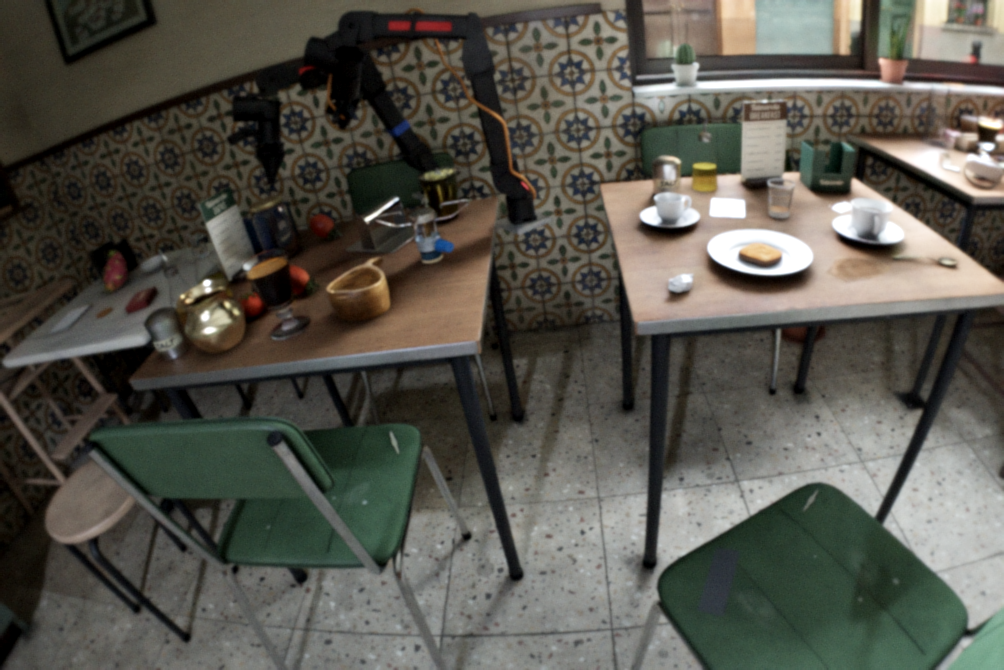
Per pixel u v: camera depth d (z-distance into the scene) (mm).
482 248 1079
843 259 845
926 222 1826
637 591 1151
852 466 1329
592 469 1503
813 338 1494
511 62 1595
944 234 1849
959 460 1247
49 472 1680
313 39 896
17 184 1594
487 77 958
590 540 1297
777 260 845
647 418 1646
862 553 673
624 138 1730
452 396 1884
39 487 1617
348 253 1179
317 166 1802
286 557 837
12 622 1088
